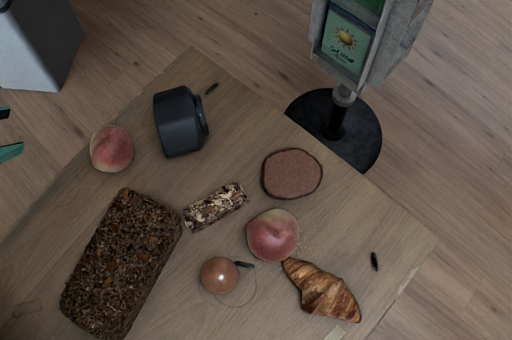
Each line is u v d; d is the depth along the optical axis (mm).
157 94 757
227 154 794
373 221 756
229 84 843
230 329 690
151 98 831
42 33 1579
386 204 767
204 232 745
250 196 768
